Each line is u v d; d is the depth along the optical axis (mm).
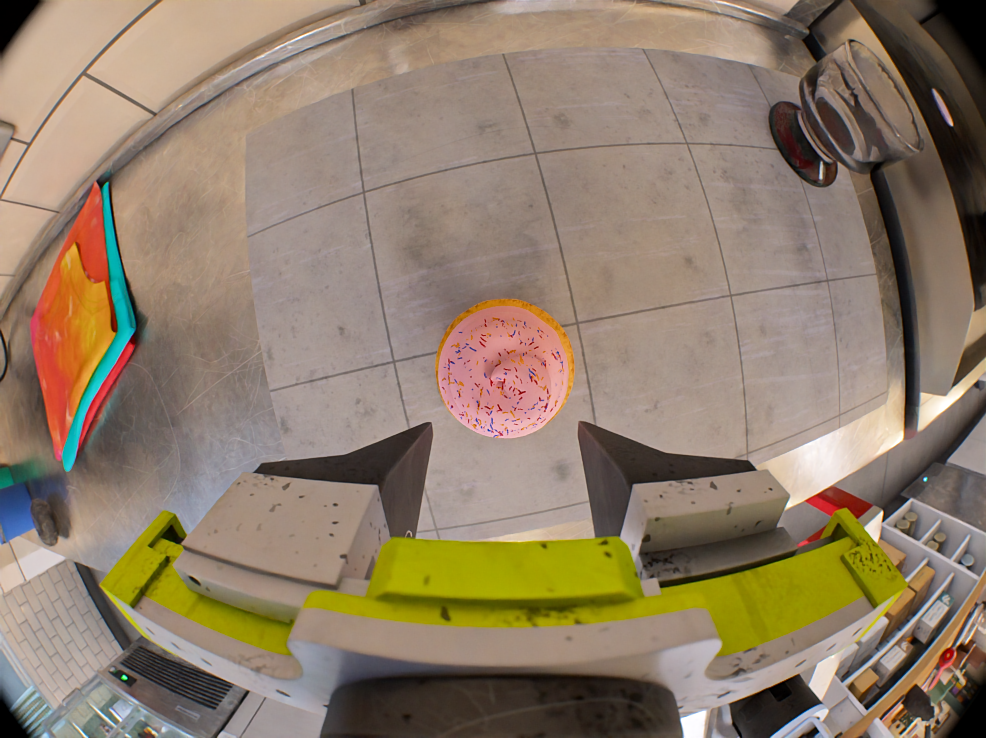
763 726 172
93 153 156
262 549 56
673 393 195
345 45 181
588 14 174
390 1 160
